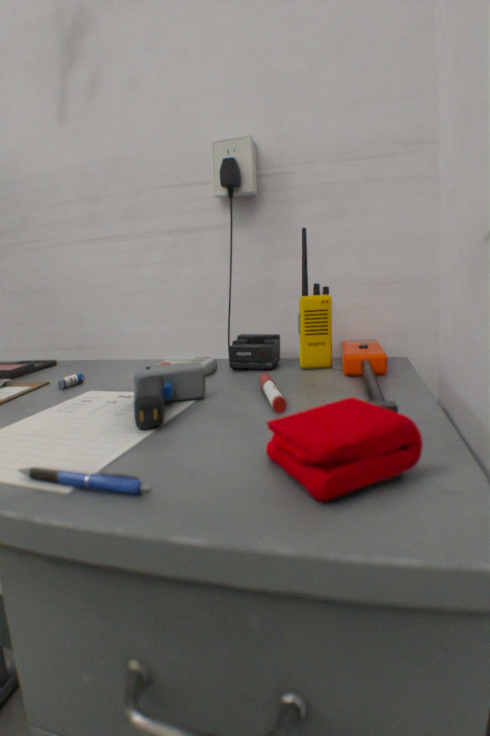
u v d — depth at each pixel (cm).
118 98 88.4
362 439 30.7
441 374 76.6
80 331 98.9
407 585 23.5
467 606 22.8
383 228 78.5
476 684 25.2
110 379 76.0
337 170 79.1
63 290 98.6
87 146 91.8
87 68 89.2
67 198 94.9
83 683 34.1
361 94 76.0
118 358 97.2
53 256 98.0
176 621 30.5
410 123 74.6
